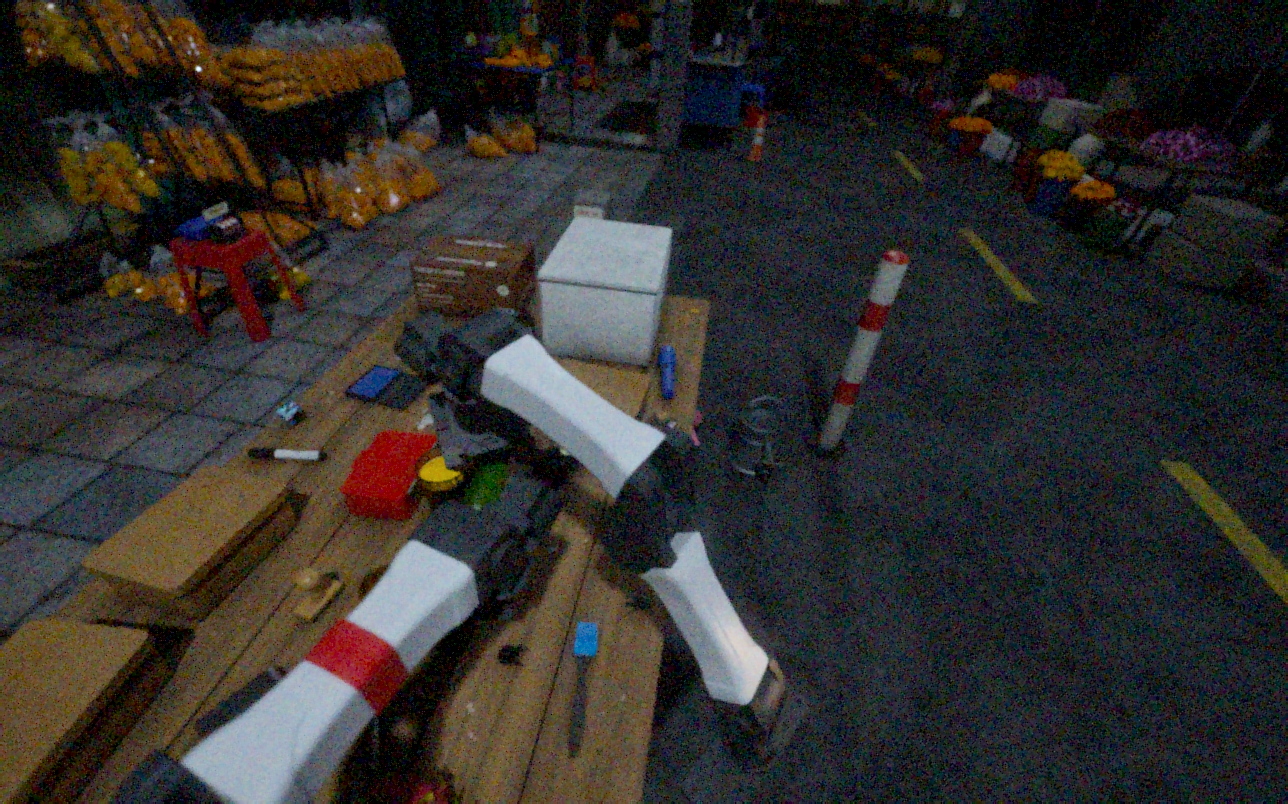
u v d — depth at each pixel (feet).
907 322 10.894
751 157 20.009
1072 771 4.609
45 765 1.829
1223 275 13.298
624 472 1.611
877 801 4.323
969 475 7.446
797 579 5.921
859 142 24.284
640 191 16.239
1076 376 9.728
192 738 2.147
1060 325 11.302
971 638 5.508
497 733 2.236
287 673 2.361
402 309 4.870
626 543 1.720
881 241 14.459
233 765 1.004
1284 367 10.538
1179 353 10.694
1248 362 10.597
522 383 1.709
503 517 1.718
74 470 6.372
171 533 2.534
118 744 2.116
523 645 2.538
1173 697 5.188
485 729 2.244
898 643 5.407
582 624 2.616
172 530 2.547
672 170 18.312
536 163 17.801
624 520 1.662
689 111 20.927
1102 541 6.674
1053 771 4.597
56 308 8.994
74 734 1.918
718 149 21.170
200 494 2.723
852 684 5.048
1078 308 12.034
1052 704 5.042
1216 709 5.128
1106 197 14.951
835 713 4.831
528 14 29.470
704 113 20.887
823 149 22.596
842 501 6.890
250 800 0.965
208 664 2.368
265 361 8.306
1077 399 9.139
